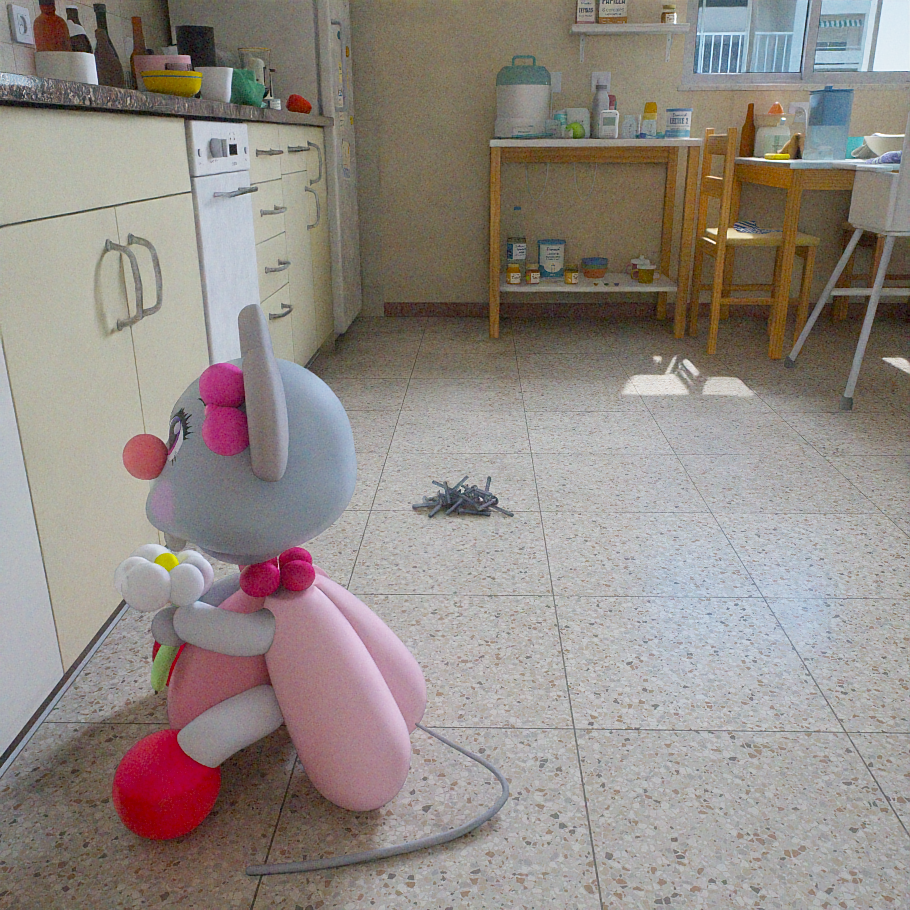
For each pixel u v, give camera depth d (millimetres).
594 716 1319
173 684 1171
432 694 1373
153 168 1578
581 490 2164
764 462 2346
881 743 1258
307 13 3161
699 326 4036
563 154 3950
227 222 2009
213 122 1891
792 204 3233
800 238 3347
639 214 4092
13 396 1110
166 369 1649
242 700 1113
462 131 3985
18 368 1121
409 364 3376
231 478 982
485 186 4065
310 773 1096
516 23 3826
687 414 2755
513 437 2549
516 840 1087
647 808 1138
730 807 1139
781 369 3284
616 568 1772
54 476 1217
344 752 1070
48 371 1199
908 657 1466
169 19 3270
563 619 1585
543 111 3705
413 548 1862
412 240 4158
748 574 1746
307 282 2982
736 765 1215
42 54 1520
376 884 1023
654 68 3875
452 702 1353
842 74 3925
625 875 1035
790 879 1028
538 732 1284
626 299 4230
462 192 4077
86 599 1318
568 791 1168
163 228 1630
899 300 4200
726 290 3771
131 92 1379
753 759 1227
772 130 3747
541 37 3843
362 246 4173
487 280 4215
